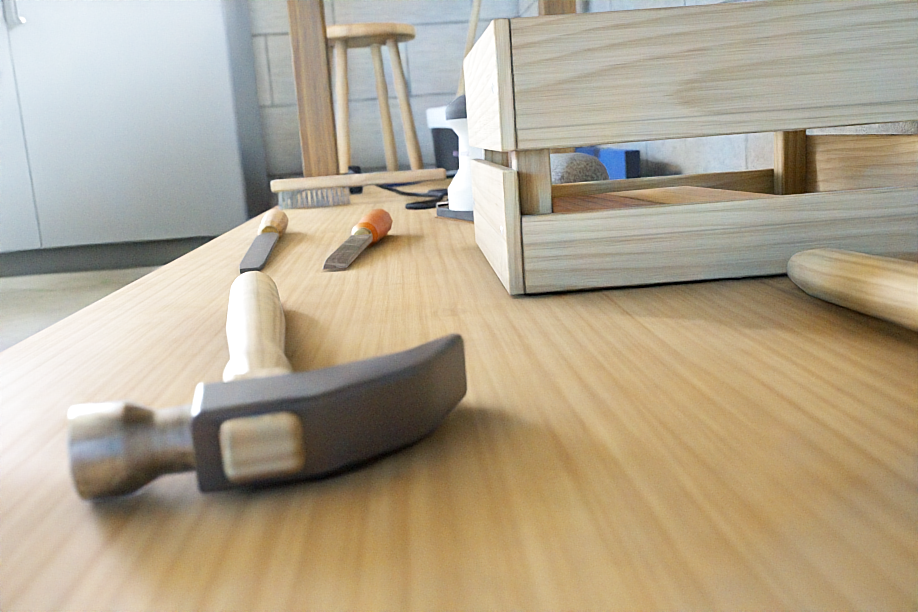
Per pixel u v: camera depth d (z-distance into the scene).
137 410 0.249
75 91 2.488
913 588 0.178
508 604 0.182
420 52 2.944
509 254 0.501
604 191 0.747
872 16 0.489
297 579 0.199
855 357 0.341
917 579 0.181
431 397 0.278
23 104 2.487
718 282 0.513
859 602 0.174
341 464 0.253
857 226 0.509
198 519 0.235
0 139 2.500
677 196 0.623
